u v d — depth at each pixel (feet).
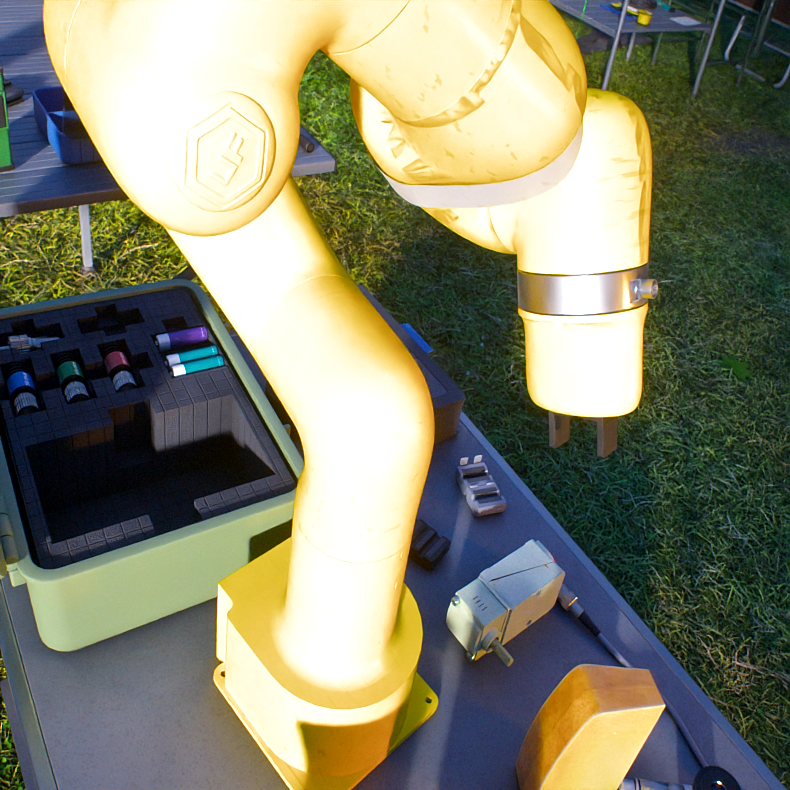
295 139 1.049
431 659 2.165
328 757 1.830
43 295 6.421
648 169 1.483
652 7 12.610
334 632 1.714
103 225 7.380
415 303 7.114
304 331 1.555
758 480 6.203
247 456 2.359
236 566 2.139
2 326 2.439
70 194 2.832
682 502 5.881
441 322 6.919
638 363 1.544
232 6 0.920
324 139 9.467
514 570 2.246
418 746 1.980
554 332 1.557
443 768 1.949
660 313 7.795
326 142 9.356
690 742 2.089
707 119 12.250
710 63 13.187
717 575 5.364
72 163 2.968
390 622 1.787
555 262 1.480
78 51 1.039
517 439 6.026
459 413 2.787
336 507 1.523
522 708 2.102
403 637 1.893
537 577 2.241
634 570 5.279
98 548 1.904
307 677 1.778
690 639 4.928
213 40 0.928
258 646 1.816
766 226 9.754
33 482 2.018
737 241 9.304
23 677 1.944
